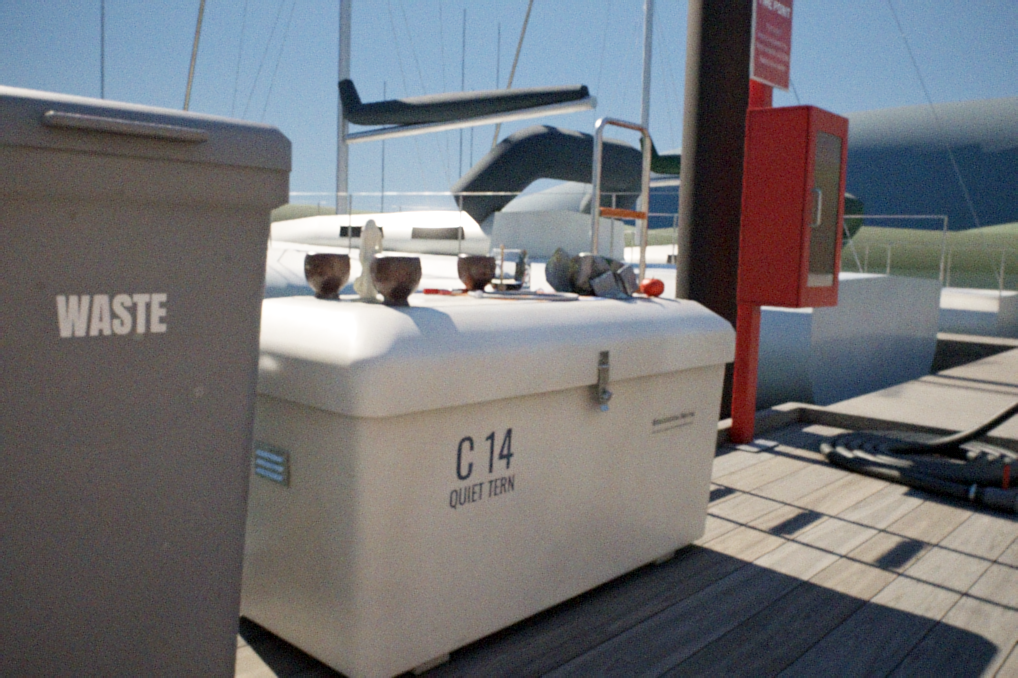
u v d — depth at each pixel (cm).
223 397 110.6
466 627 148.2
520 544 156.2
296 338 136.9
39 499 95.1
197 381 107.4
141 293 100.1
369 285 151.0
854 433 337.0
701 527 208.1
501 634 160.6
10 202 87.8
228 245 107.5
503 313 152.4
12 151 85.8
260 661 146.4
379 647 133.7
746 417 324.5
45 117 86.0
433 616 141.6
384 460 129.1
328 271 156.2
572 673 146.3
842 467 296.8
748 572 195.9
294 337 137.4
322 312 140.1
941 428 338.5
